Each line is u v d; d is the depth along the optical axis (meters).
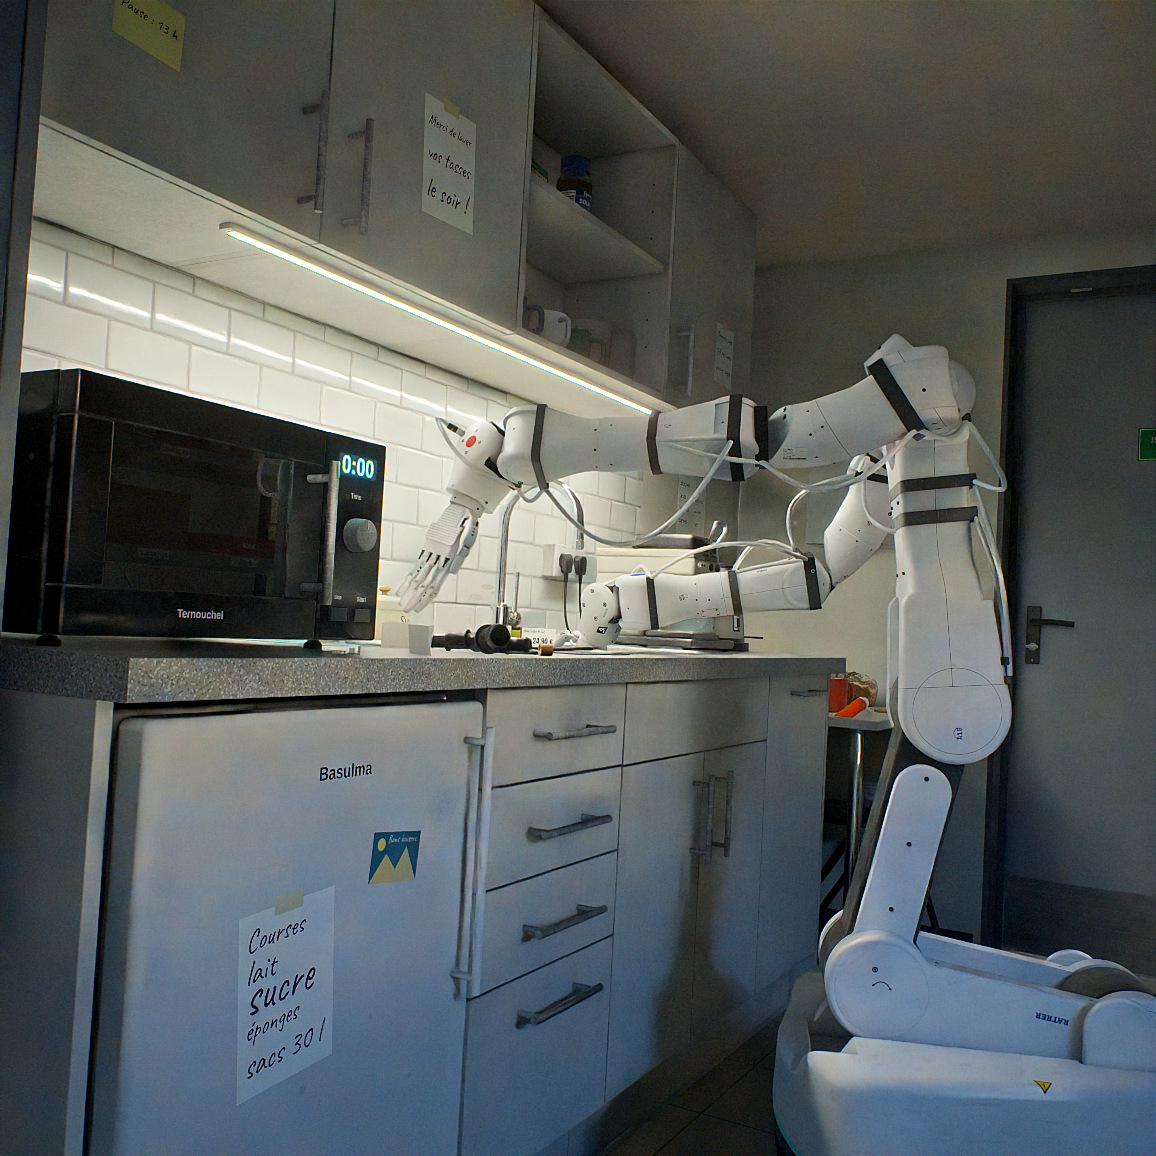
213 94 1.438
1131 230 3.320
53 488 1.080
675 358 2.660
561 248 2.489
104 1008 1.049
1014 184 3.065
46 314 1.581
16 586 1.099
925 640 1.656
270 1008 1.183
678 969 2.135
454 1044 1.476
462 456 1.666
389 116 1.738
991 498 3.467
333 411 2.094
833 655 3.680
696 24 2.341
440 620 2.399
